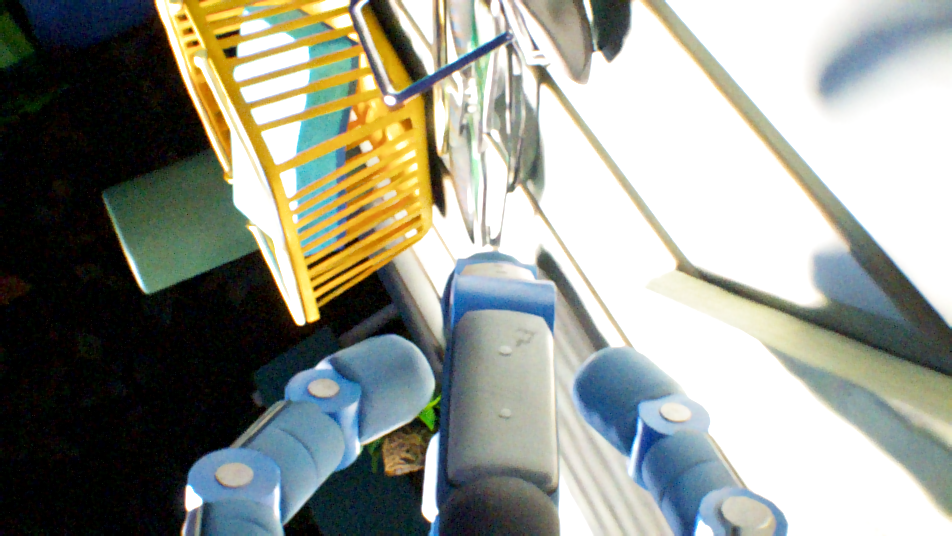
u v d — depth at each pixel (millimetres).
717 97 296
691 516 262
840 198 262
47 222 2748
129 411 2628
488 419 204
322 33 566
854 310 275
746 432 327
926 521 253
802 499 310
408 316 896
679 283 352
